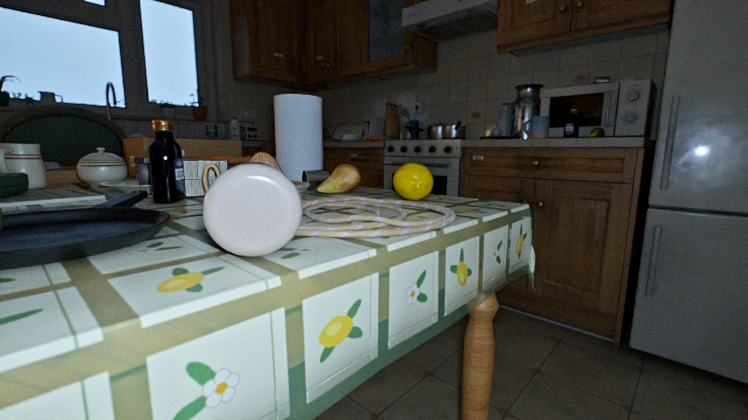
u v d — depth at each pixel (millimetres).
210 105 3046
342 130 2995
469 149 1884
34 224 401
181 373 207
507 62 2276
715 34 1193
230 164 891
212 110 3063
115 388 225
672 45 1269
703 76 1224
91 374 182
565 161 1579
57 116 1287
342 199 587
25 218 402
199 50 2950
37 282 242
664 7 1503
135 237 325
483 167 1843
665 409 1165
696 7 1217
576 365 1403
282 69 3026
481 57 2389
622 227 1457
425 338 1594
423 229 400
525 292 1828
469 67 2456
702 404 1191
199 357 214
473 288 484
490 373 656
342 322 303
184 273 261
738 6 1150
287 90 3426
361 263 326
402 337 374
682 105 1269
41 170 774
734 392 1253
